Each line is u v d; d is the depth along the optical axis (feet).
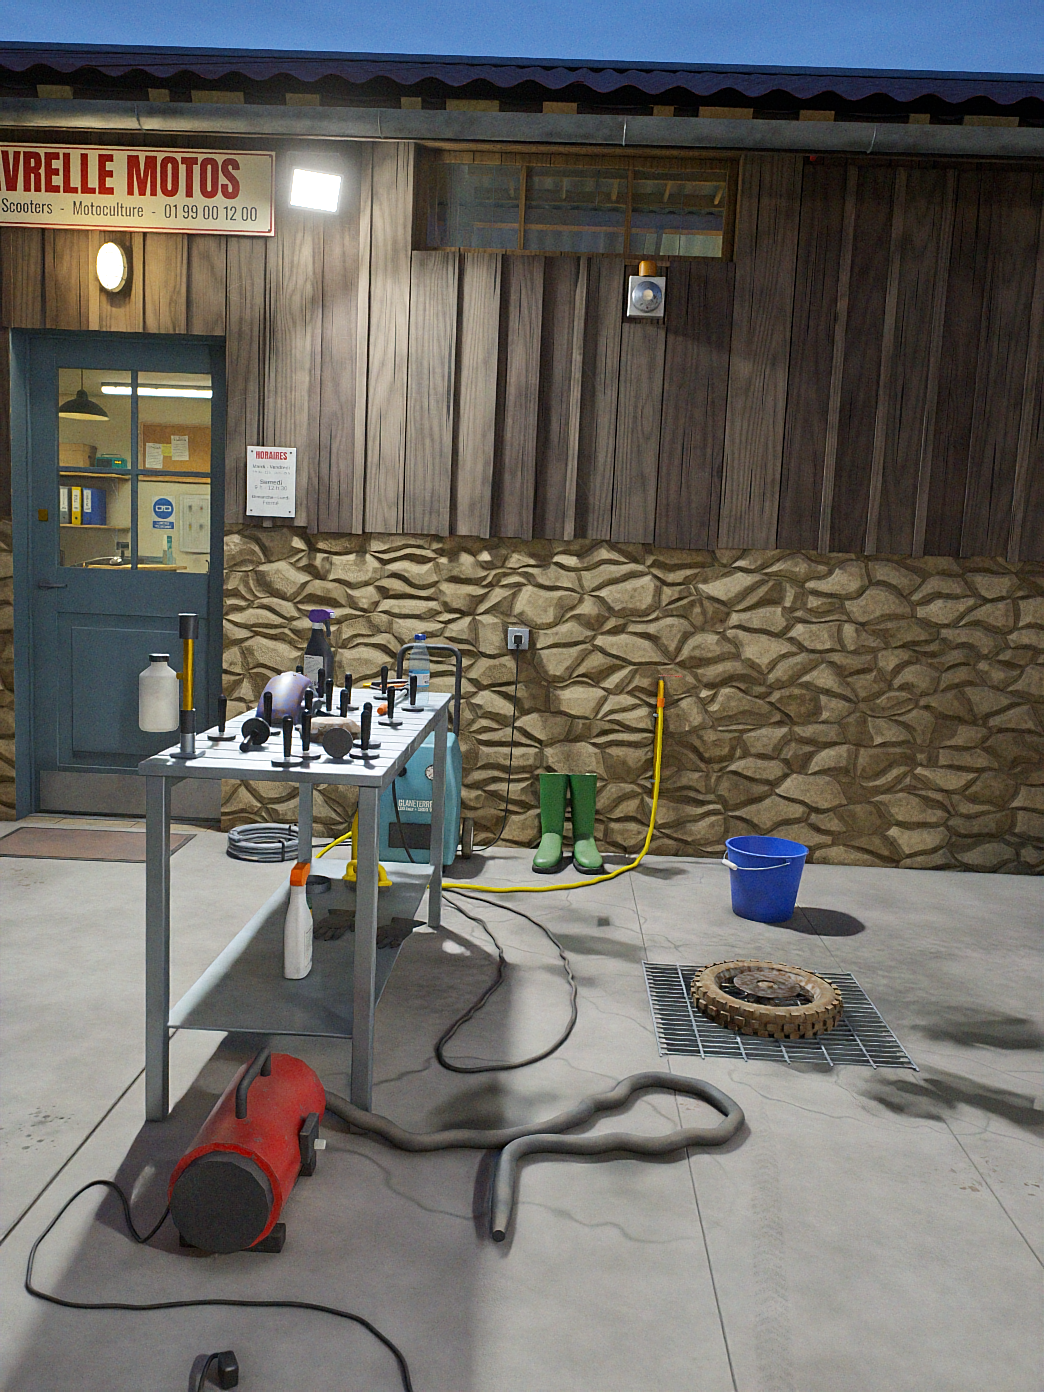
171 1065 8.445
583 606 14.846
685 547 14.680
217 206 14.267
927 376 14.306
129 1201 6.677
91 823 15.579
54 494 15.435
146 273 14.492
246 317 14.519
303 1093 6.873
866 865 15.140
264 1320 5.700
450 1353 5.524
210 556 15.464
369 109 13.010
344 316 14.474
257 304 14.494
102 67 13.497
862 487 14.503
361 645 15.016
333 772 7.229
